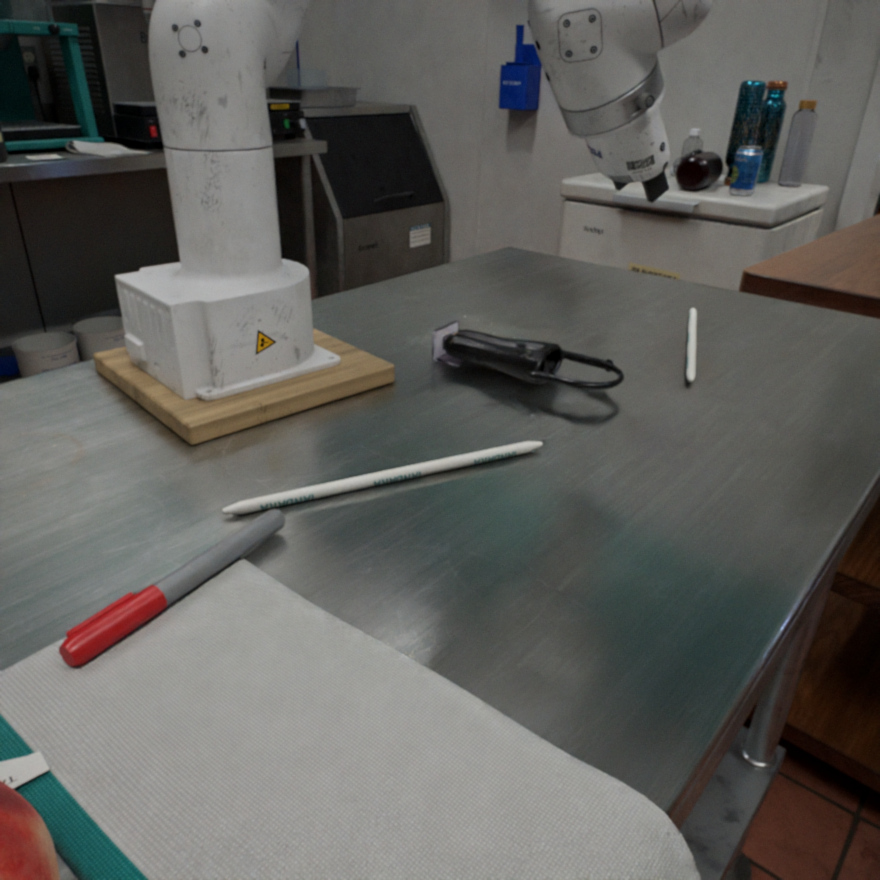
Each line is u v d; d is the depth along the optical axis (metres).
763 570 0.412
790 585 0.400
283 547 0.421
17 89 2.254
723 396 0.630
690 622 0.372
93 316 2.733
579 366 0.685
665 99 2.471
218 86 0.504
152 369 0.590
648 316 0.828
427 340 0.741
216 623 0.359
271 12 0.582
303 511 0.455
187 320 0.536
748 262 1.932
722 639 0.361
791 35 2.177
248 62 0.510
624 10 0.483
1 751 0.291
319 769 0.287
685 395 0.630
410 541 0.429
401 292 0.893
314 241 2.729
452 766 0.288
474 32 2.845
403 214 2.986
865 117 2.115
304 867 0.252
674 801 0.282
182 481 0.485
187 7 0.482
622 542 0.433
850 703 1.344
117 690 0.319
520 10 2.693
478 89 2.920
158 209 2.930
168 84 0.505
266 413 0.561
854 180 2.186
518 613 0.375
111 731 0.301
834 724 1.300
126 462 0.506
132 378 0.594
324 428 0.559
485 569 0.407
